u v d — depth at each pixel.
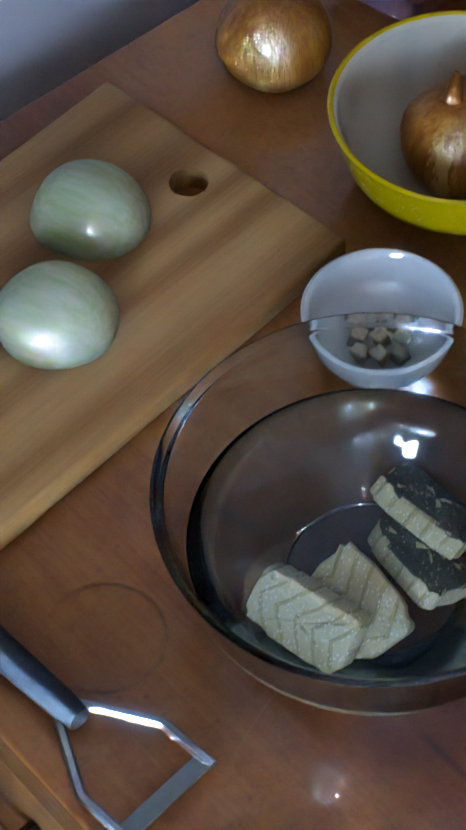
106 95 1.288
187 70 1.325
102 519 1.118
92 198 1.194
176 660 1.064
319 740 1.033
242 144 1.284
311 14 1.275
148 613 1.081
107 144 1.263
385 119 1.264
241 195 1.233
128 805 1.015
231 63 1.289
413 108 1.215
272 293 1.187
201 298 1.186
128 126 1.271
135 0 1.427
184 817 1.010
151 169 1.249
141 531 1.113
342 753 1.028
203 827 1.007
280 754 1.029
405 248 1.227
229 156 1.278
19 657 1.045
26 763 1.032
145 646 1.069
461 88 1.197
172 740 1.036
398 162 1.256
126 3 1.423
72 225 1.196
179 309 1.182
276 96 1.308
